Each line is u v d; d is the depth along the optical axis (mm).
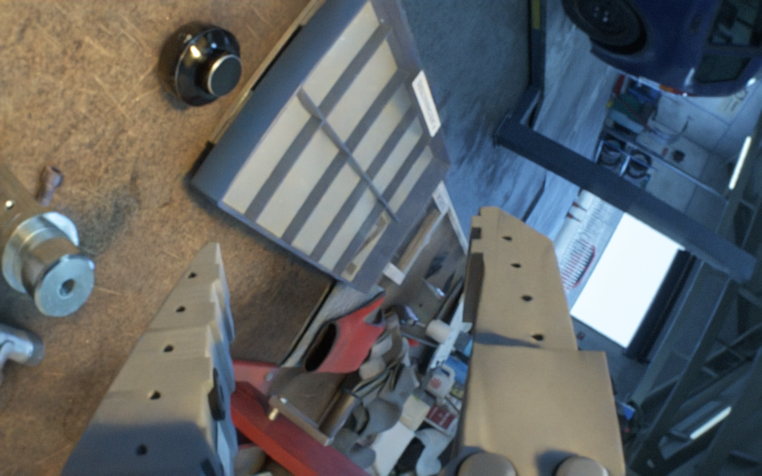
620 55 3364
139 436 62
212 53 282
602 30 3305
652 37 2943
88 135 265
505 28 3128
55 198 264
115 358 377
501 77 3543
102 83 255
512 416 55
